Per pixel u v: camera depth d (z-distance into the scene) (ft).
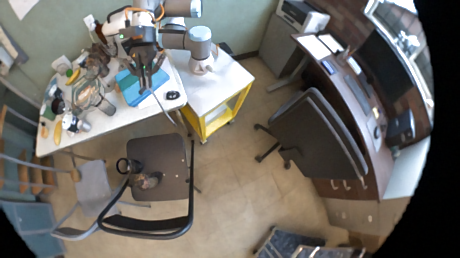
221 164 3.416
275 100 4.331
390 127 1.017
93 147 3.547
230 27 3.670
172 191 1.878
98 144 3.615
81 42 2.111
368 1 0.978
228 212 2.732
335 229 1.647
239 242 2.211
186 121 4.051
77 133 1.359
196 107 1.773
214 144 3.699
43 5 0.859
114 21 1.522
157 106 1.617
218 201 2.907
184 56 2.242
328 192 2.142
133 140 2.307
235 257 1.929
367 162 1.102
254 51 5.095
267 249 1.671
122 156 3.480
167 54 2.065
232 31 3.837
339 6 1.978
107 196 1.715
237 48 4.623
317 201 2.485
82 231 0.835
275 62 4.413
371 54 1.372
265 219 2.516
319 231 1.853
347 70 2.006
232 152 3.569
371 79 1.627
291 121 1.552
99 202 1.618
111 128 1.470
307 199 2.605
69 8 1.351
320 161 1.250
